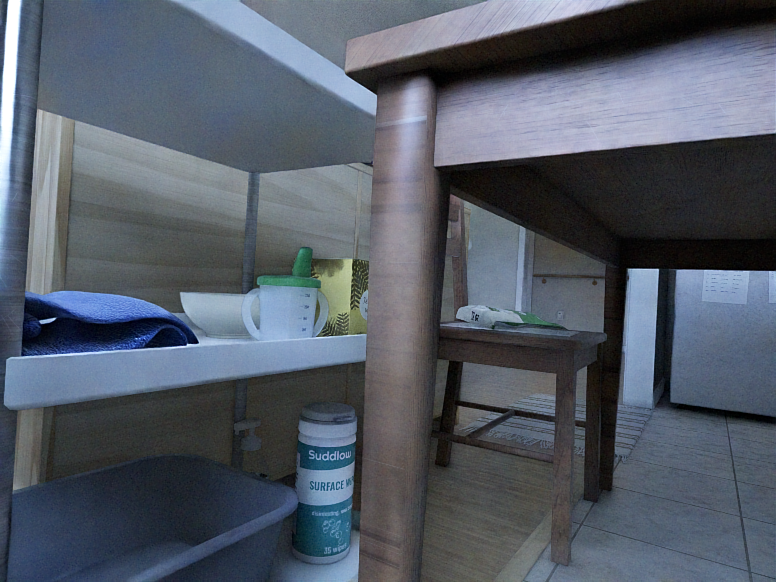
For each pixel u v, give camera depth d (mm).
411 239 427
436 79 435
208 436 1043
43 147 812
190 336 544
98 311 473
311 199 1278
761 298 2463
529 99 392
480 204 596
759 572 1034
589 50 370
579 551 1079
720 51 326
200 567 520
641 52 351
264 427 1175
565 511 1021
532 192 729
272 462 1202
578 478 1519
